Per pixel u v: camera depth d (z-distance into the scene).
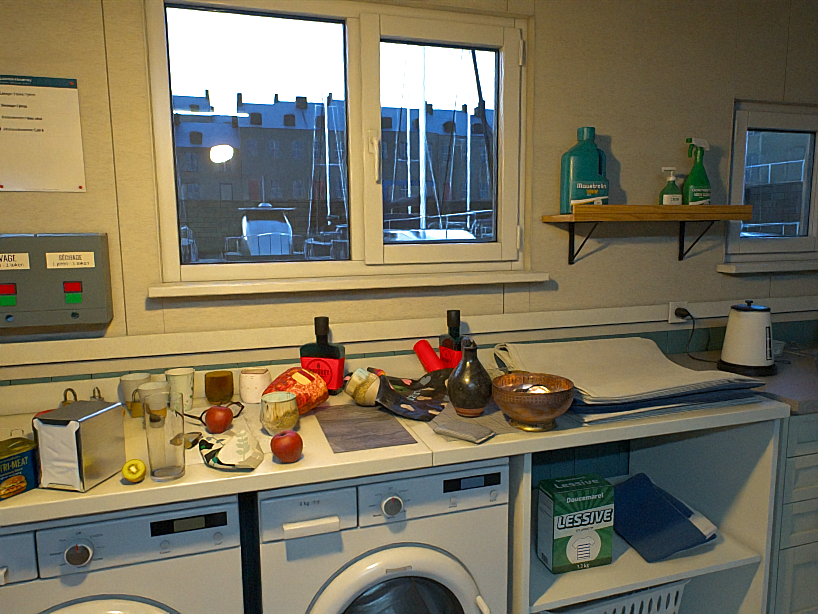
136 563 1.224
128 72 1.630
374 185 1.894
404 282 1.856
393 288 1.936
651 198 2.196
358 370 1.639
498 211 2.066
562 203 1.977
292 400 1.417
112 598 1.223
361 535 1.360
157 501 1.156
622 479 2.247
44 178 1.596
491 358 2.035
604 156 1.988
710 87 2.214
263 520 1.282
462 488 1.419
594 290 2.170
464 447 1.347
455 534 1.434
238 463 1.258
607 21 2.051
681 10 2.135
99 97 1.616
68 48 1.581
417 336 1.958
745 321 1.956
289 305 1.841
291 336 1.832
